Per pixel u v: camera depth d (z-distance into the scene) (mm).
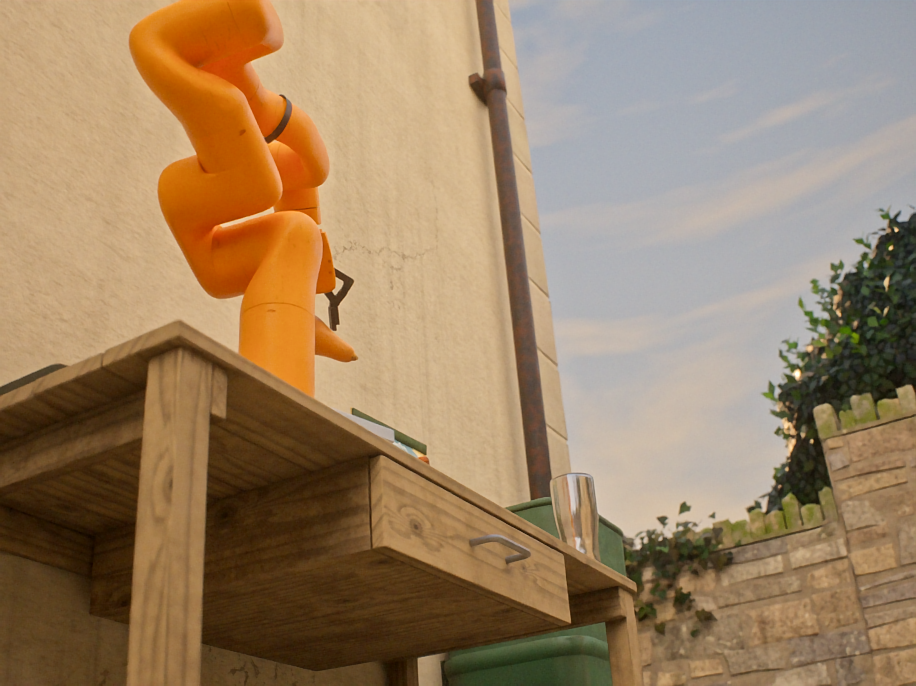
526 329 2989
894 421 4257
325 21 2616
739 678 4174
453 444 2546
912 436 4189
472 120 3387
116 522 1339
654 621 4464
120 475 1197
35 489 1223
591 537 1783
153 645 802
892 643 3905
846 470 4286
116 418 1007
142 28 1179
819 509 4278
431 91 3135
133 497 1262
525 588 1407
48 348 1462
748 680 4151
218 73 1322
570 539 1782
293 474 1222
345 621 1410
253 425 1094
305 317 1256
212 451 1149
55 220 1549
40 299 1475
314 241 1313
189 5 1180
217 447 1140
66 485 1216
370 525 1144
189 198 1248
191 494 880
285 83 2330
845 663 3972
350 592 1278
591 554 1766
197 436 910
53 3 1682
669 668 4347
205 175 1237
